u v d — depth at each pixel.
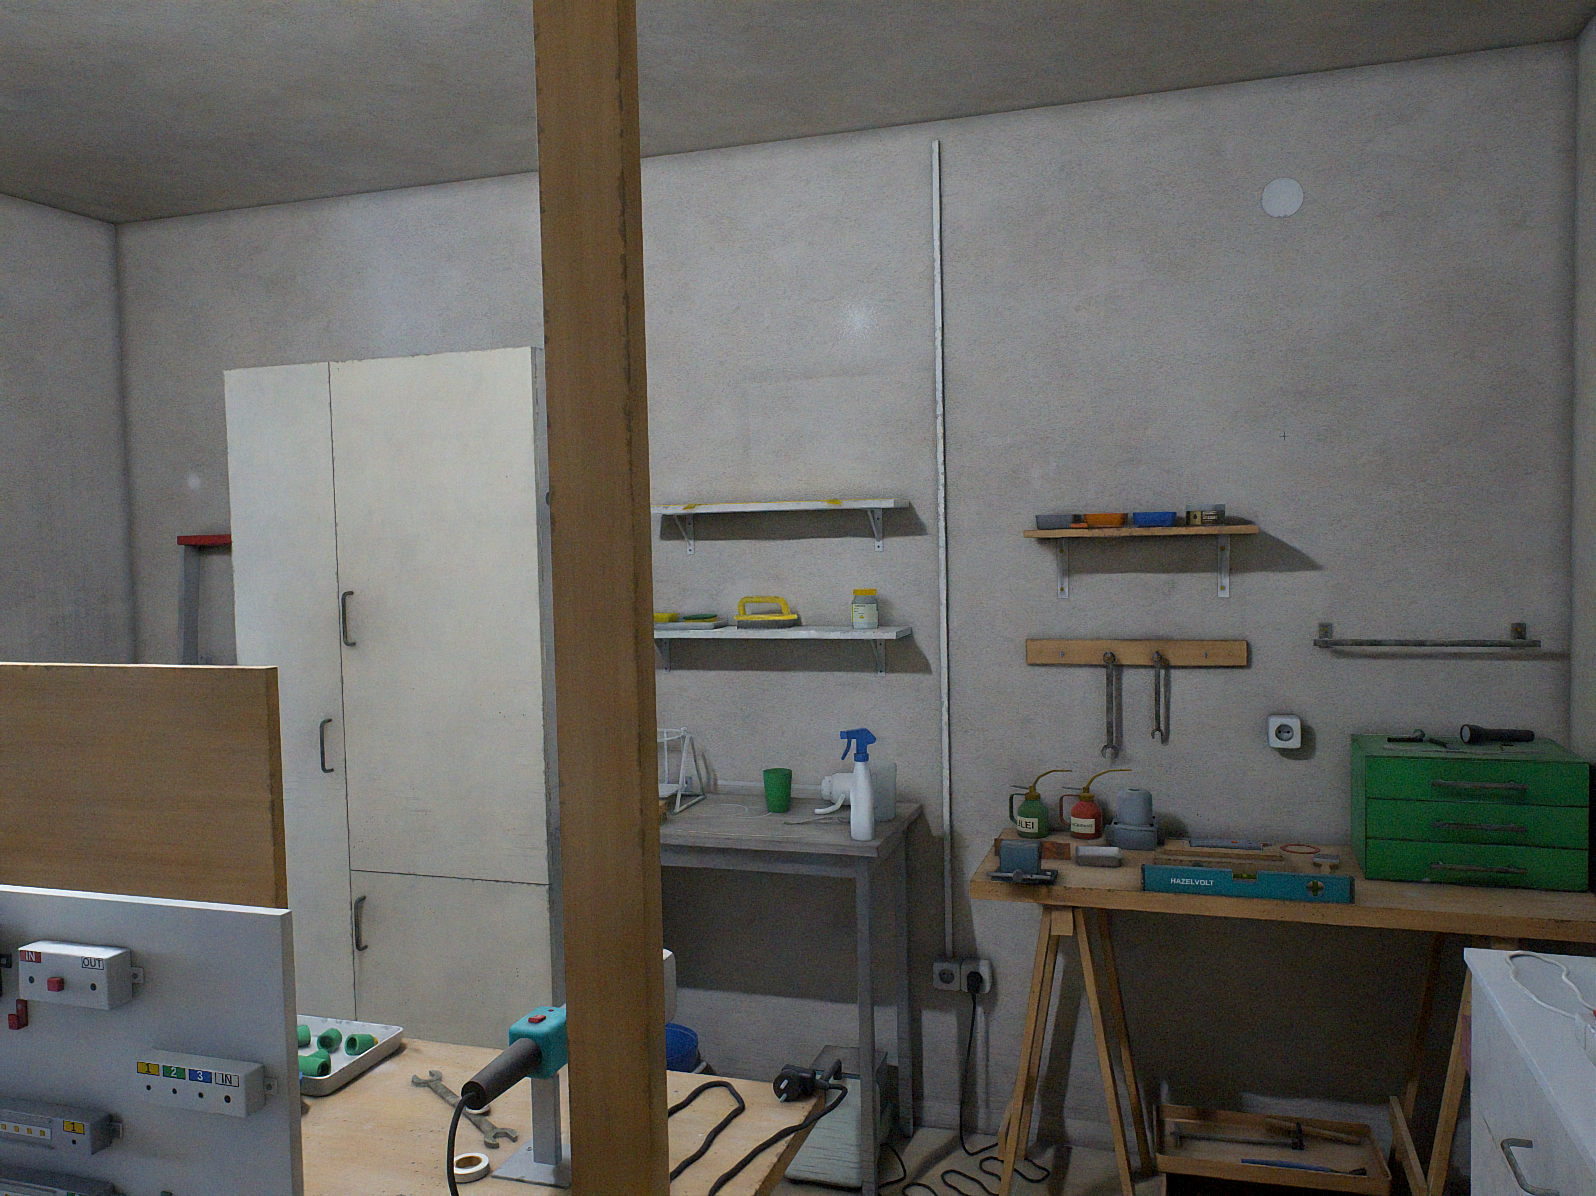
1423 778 2.535
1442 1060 2.837
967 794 3.144
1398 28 2.565
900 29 2.509
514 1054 1.402
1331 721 2.869
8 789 1.386
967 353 3.083
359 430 3.106
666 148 3.244
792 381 3.228
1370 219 2.787
